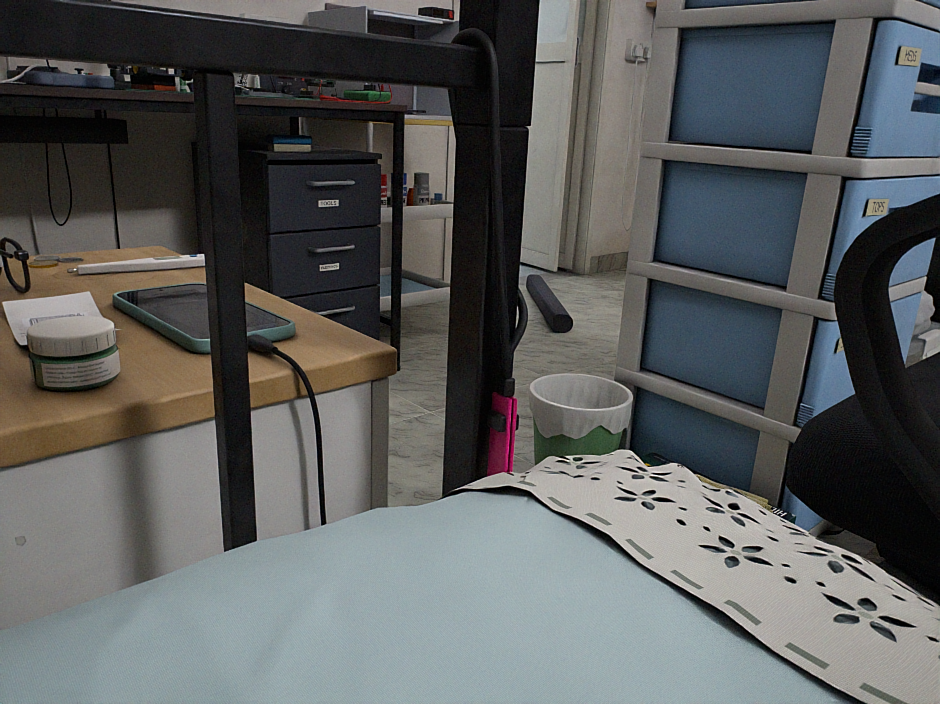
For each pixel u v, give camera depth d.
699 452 1.397
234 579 0.201
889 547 0.556
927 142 1.213
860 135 1.073
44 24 0.266
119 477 0.408
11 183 1.935
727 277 1.292
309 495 0.499
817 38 1.113
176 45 0.297
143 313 0.527
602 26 3.273
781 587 0.215
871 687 0.176
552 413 1.341
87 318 0.431
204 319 0.520
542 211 3.577
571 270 3.652
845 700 0.176
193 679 0.163
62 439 0.377
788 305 1.197
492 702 0.162
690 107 1.289
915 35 1.070
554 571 0.210
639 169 1.363
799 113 1.154
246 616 0.182
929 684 0.177
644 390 1.462
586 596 0.200
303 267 1.951
